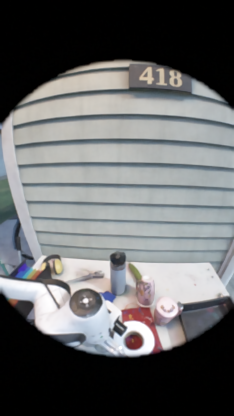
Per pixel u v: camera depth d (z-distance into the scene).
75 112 0.584
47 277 0.548
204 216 0.772
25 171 0.717
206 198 0.726
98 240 0.885
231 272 0.920
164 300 0.487
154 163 0.675
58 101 0.568
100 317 0.242
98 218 0.809
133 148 0.647
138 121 0.597
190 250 0.889
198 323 0.489
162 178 0.695
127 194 0.743
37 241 0.910
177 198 0.736
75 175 0.713
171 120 0.587
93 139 0.642
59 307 0.263
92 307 0.241
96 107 0.574
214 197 0.722
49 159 0.680
